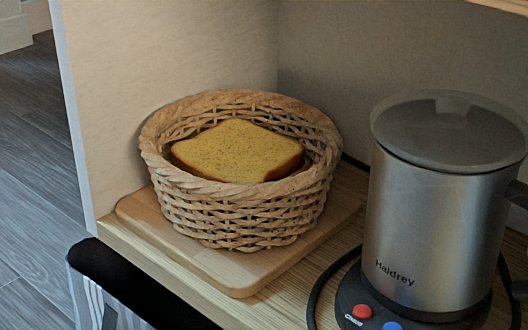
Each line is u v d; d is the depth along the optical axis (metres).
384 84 0.652
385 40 0.631
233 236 0.548
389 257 0.473
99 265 0.934
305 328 0.509
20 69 1.921
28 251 1.248
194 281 0.552
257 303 0.531
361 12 0.637
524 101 0.559
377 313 0.494
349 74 0.677
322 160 0.547
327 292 0.542
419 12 0.595
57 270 1.204
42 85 1.834
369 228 0.489
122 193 0.636
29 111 1.708
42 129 1.631
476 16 0.559
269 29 0.708
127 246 0.597
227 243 0.556
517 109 0.566
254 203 0.522
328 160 0.548
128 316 0.777
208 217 0.542
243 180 0.552
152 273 0.584
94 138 0.587
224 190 0.514
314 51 0.697
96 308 0.840
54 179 1.449
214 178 0.555
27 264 1.218
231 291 0.533
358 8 0.638
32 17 2.118
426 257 0.455
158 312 1.062
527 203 0.429
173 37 0.612
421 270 0.462
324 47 0.686
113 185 0.623
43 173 1.469
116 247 0.613
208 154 0.585
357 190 0.663
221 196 0.514
